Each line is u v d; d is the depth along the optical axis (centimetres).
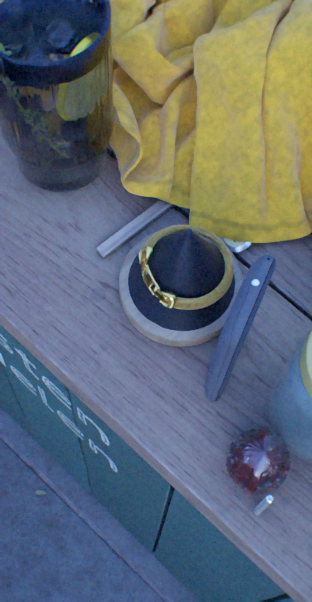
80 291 56.6
